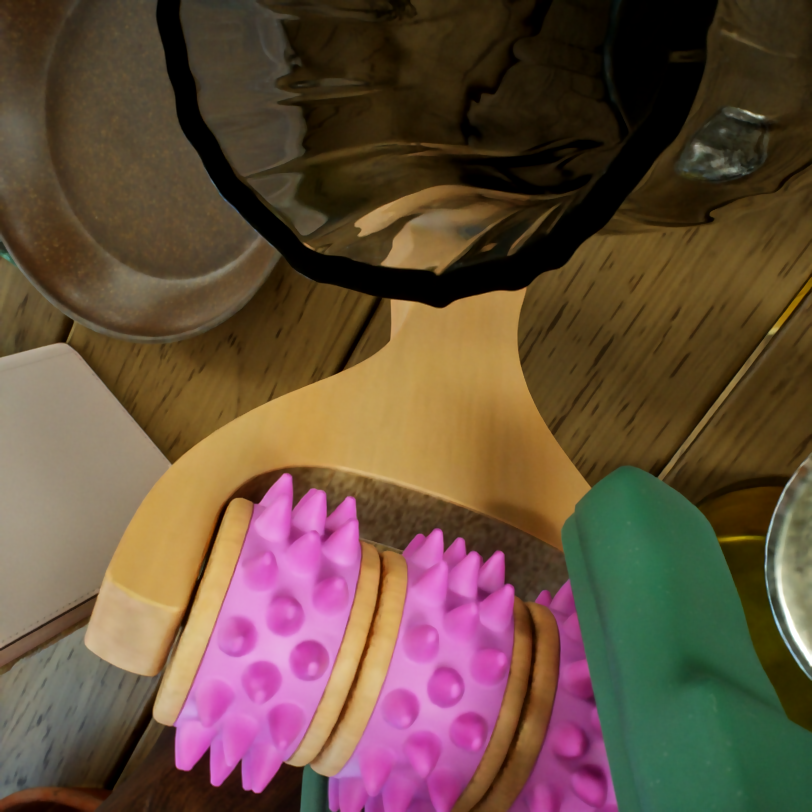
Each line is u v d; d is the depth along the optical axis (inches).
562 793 4.84
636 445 13.04
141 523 5.01
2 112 15.62
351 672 4.67
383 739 4.72
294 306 14.83
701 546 4.78
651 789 3.67
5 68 15.41
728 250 11.98
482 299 7.91
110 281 15.74
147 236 15.48
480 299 7.90
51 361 16.25
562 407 13.37
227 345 15.52
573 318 13.01
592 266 12.74
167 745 12.28
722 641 4.26
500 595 4.92
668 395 12.71
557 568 6.11
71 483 14.92
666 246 12.29
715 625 4.34
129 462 15.89
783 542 7.13
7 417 14.97
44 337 17.17
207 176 14.75
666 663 3.98
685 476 12.86
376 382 6.60
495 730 4.76
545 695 4.84
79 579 13.94
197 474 5.40
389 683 4.69
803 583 7.28
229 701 4.58
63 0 15.00
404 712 4.53
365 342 14.45
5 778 20.52
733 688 3.77
